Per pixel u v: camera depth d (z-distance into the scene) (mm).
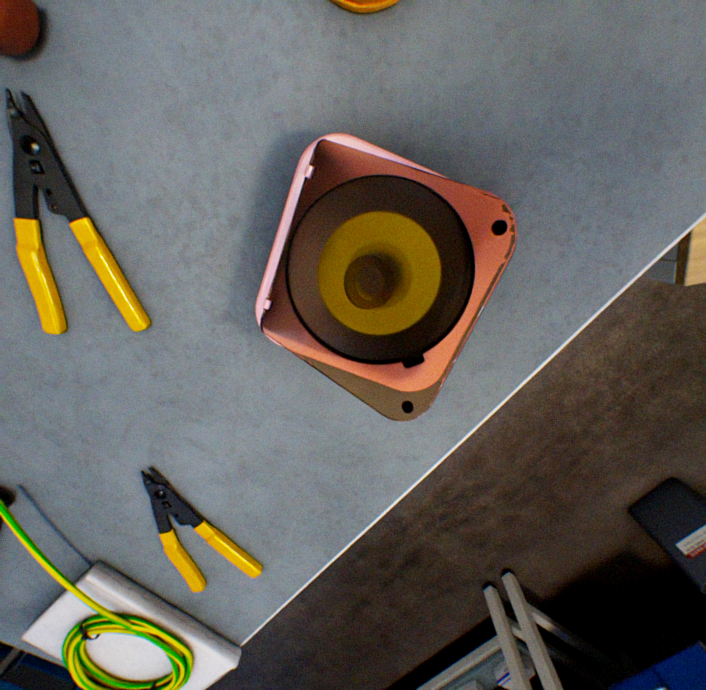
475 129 222
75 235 248
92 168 238
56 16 210
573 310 261
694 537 1092
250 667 1727
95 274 264
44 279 259
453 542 1387
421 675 1700
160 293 268
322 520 343
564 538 1358
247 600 389
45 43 215
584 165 227
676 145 221
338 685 1754
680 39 204
